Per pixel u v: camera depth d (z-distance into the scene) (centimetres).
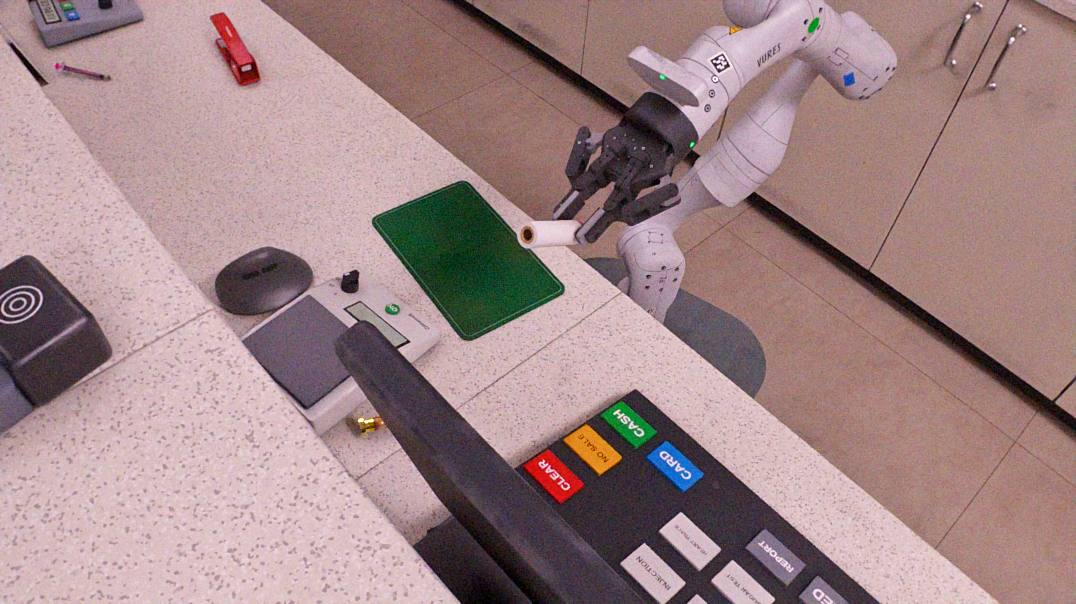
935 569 82.4
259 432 49.5
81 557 43.6
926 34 158.5
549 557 39.0
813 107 188.9
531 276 104.8
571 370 96.1
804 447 91.1
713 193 118.3
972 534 165.3
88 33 134.2
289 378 87.0
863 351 195.2
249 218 108.9
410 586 44.0
